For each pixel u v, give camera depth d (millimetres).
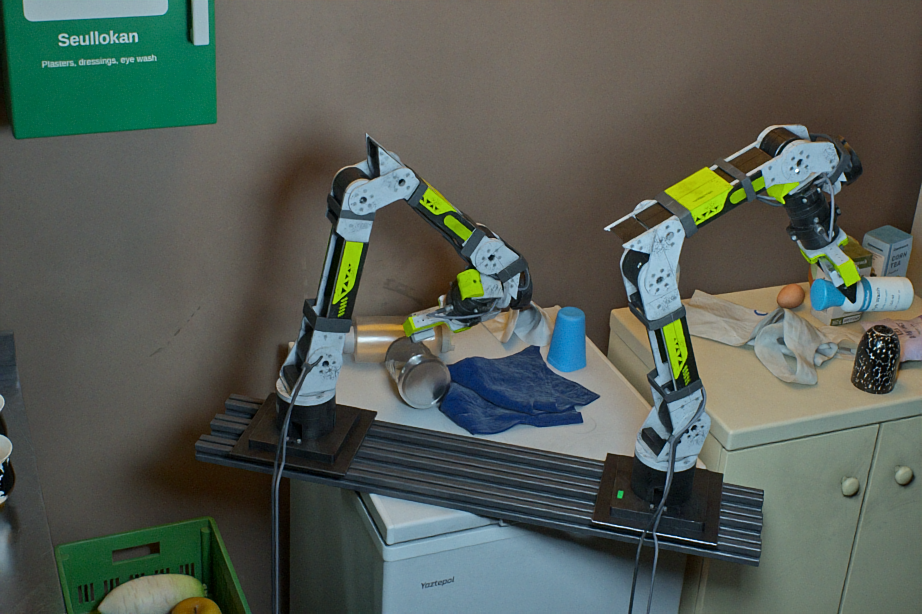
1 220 2277
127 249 2383
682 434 1993
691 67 2660
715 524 2037
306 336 2129
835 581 2448
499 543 2146
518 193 2635
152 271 2419
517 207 2648
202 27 2090
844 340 2476
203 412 2582
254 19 2292
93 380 2467
